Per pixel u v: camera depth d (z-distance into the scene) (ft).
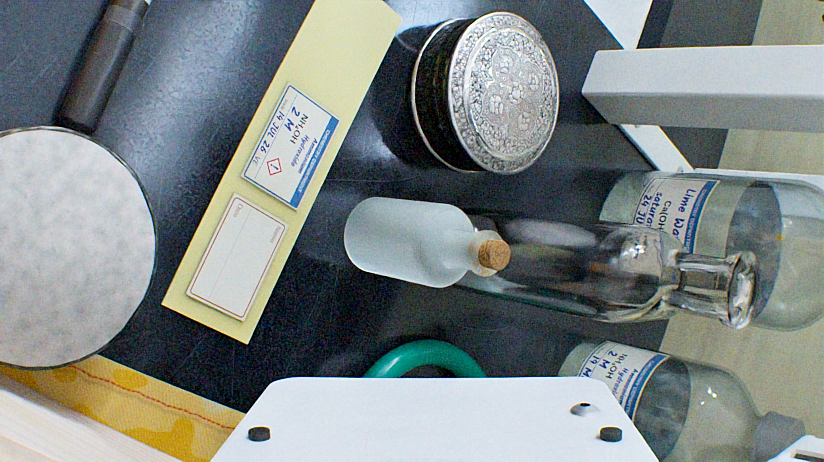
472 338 1.481
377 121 1.280
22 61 0.900
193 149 1.072
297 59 1.164
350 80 1.233
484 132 1.273
